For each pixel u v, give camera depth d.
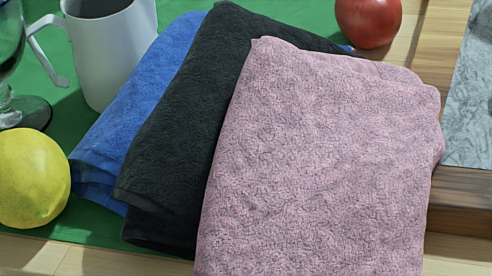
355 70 0.760
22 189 0.718
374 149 0.684
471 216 0.682
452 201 0.686
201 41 0.758
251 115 0.689
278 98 0.696
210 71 0.738
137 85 0.794
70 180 0.756
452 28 0.854
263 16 0.782
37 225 0.736
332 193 0.668
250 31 0.765
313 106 0.707
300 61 0.713
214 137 0.710
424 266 0.681
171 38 0.828
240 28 0.764
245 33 0.763
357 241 0.653
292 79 0.704
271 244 0.663
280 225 0.666
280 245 0.662
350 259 0.651
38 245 0.751
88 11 0.867
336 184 0.671
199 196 0.700
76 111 0.882
